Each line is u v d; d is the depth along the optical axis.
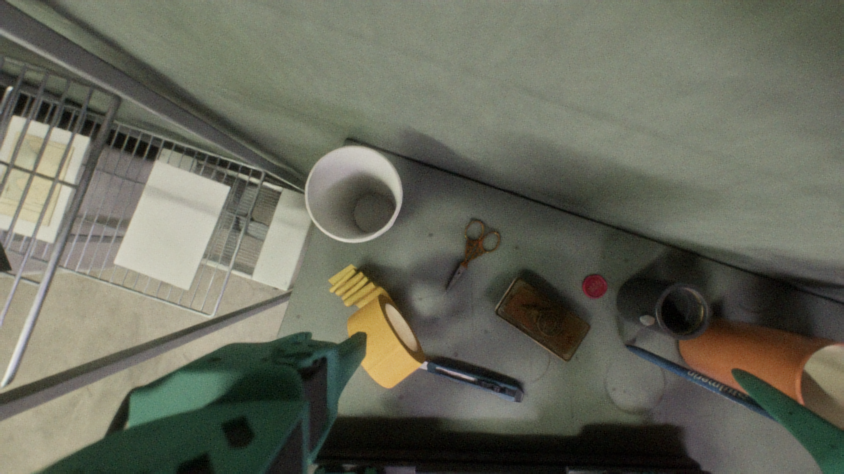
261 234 0.998
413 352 0.229
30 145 0.586
